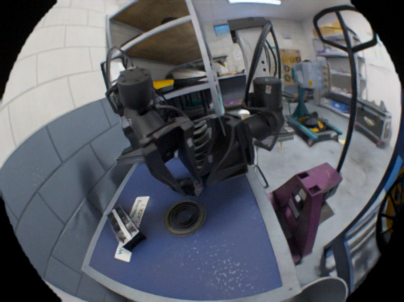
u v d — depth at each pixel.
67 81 0.322
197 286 0.128
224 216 0.252
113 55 0.594
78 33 0.257
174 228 0.248
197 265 0.166
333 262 0.230
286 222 0.593
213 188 0.334
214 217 0.255
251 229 0.207
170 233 0.237
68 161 0.359
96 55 0.473
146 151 0.152
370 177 0.440
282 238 0.166
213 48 2.774
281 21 1.915
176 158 0.522
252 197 0.275
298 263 0.377
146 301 0.092
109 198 0.571
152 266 0.167
